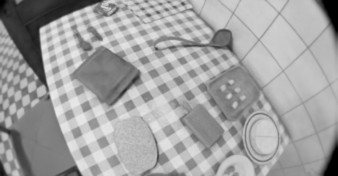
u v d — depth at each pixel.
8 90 1.096
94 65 0.500
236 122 0.520
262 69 0.577
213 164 0.446
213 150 0.466
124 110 0.479
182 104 0.503
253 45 0.568
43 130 0.663
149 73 0.547
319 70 0.339
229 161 0.439
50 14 0.691
